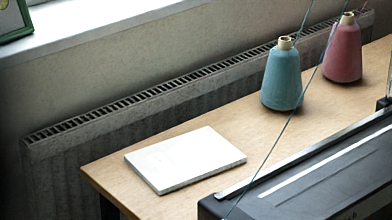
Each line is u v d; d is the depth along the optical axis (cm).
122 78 168.8
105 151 164.9
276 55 162.7
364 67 187.9
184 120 176.7
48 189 158.0
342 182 133.9
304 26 203.8
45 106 158.0
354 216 132.5
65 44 151.2
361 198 129.2
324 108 170.4
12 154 7.2
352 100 173.5
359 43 175.9
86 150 160.5
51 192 158.8
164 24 170.4
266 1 189.7
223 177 147.4
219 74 178.1
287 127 163.4
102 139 162.2
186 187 144.6
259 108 170.6
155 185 143.2
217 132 161.8
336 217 128.4
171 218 136.4
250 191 131.8
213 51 184.5
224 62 182.3
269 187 132.8
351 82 181.1
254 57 184.5
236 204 118.9
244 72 183.7
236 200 129.6
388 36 203.7
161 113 170.8
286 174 136.2
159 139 159.5
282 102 165.9
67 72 158.1
